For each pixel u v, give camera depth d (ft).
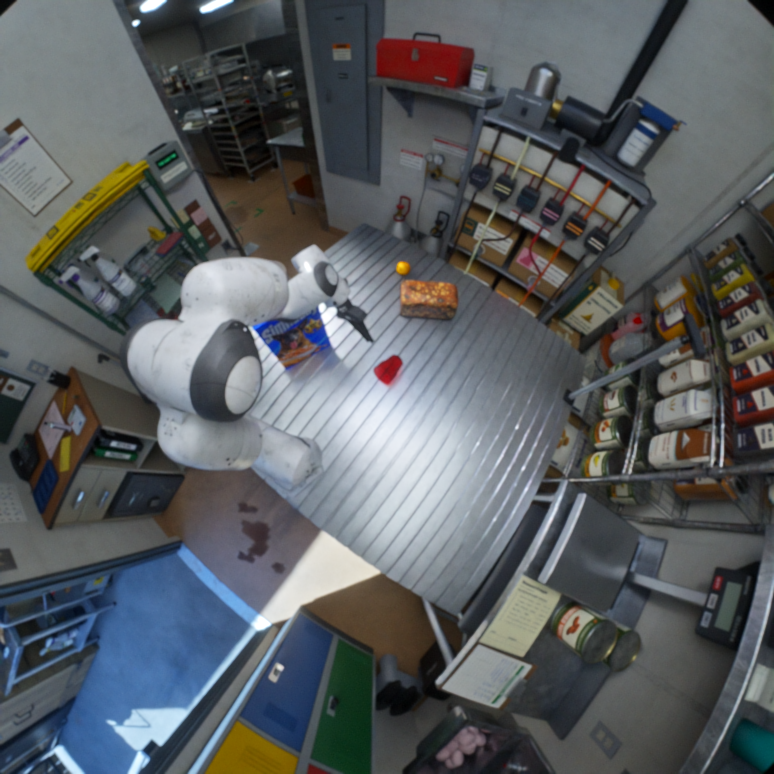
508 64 1.745
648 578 1.633
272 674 2.222
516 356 3.322
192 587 4.278
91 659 2.813
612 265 3.396
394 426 2.993
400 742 2.365
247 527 4.870
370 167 4.605
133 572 4.183
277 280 1.123
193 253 4.107
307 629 3.628
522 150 2.009
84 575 2.043
